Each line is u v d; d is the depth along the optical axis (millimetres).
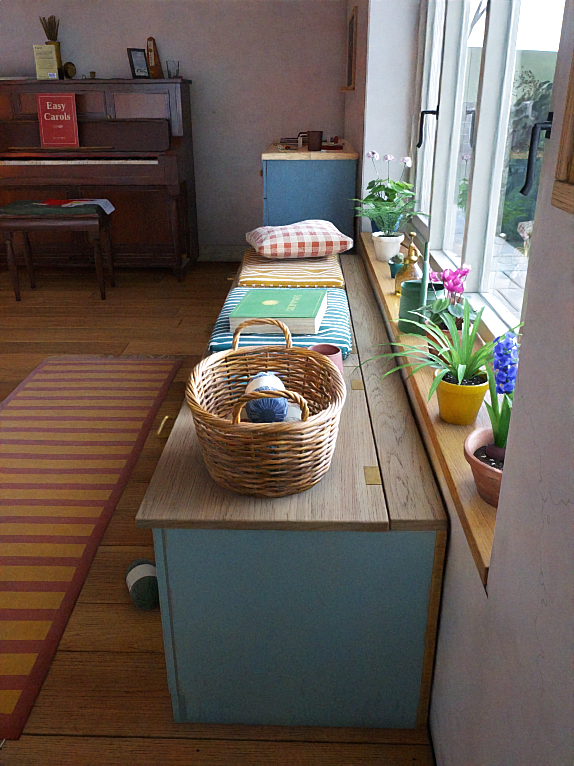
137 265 4414
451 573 1040
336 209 3092
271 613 1124
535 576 659
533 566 665
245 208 4598
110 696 1292
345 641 1143
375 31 2639
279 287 2247
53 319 3515
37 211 3633
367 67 2692
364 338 1822
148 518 1048
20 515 1847
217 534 1064
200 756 1173
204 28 4169
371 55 2673
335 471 1174
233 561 1084
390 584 1091
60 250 4418
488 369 966
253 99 4322
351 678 1176
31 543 1730
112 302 3802
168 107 4017
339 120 4354
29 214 3639
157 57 4141
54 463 2112
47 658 1374
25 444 2227
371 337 1829
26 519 1829
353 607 1113
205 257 4725
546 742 627
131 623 1472
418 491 1112
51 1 4140
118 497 1931
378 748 1185
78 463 2110
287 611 1121
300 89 4289
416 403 1395
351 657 1156
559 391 603
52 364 2903
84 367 2866
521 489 705
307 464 1069
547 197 641
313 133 3063
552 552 614
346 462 1203
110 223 3975
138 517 1050
